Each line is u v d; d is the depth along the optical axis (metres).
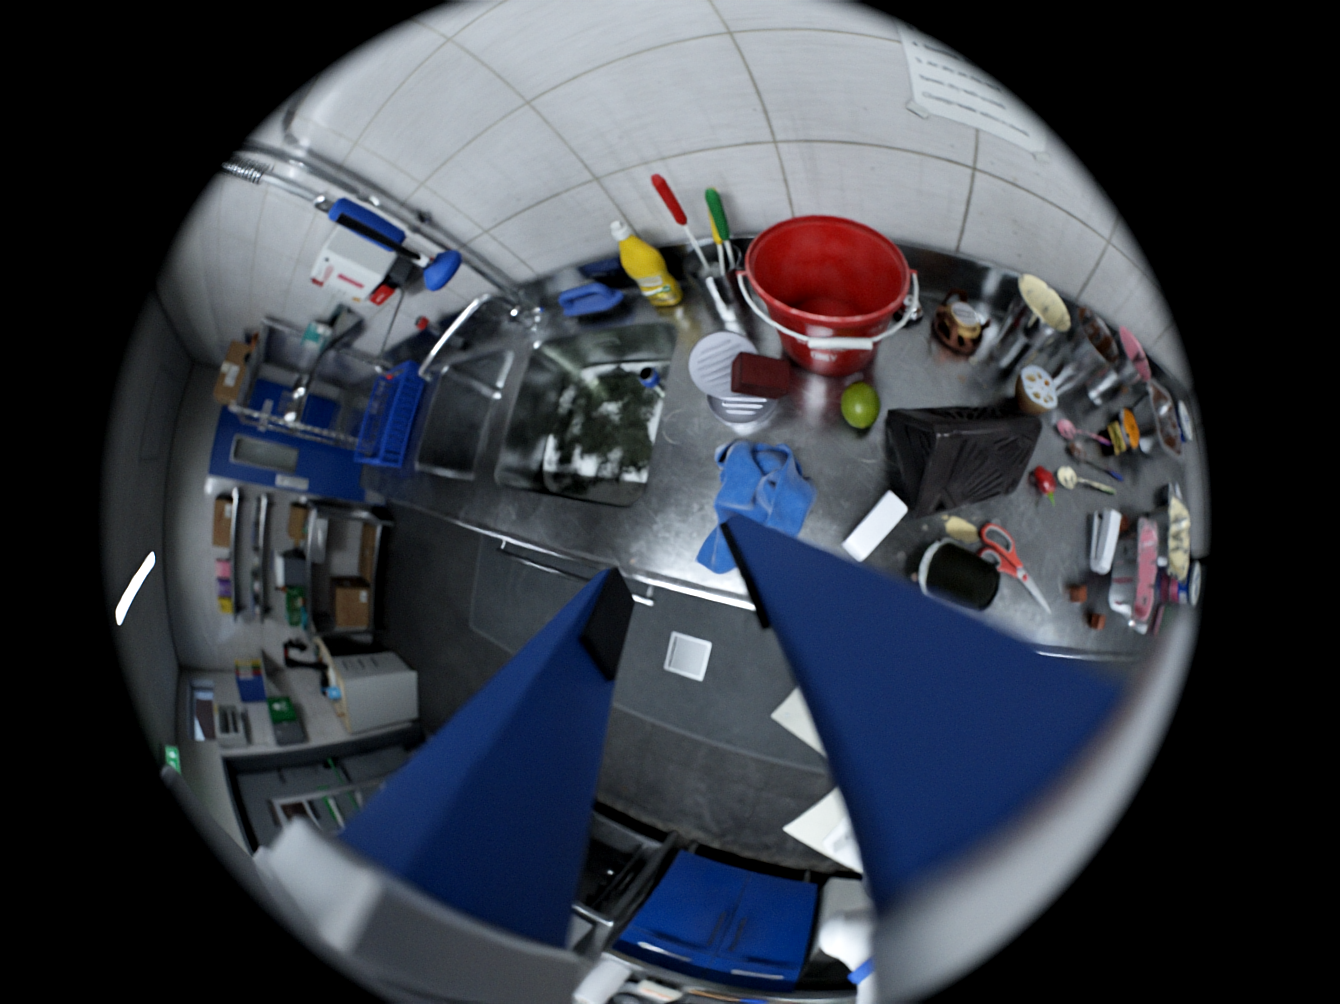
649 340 0.713
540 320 0.798
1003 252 0.226
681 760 1.372
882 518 0.394
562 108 0.224
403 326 0.938
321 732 1.493
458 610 2.133
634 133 0.279
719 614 1.400
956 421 0.286
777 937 0.545
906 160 0.187
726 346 0.482
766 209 0.396
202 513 1.056
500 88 0.160
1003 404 0.345
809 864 0.989
